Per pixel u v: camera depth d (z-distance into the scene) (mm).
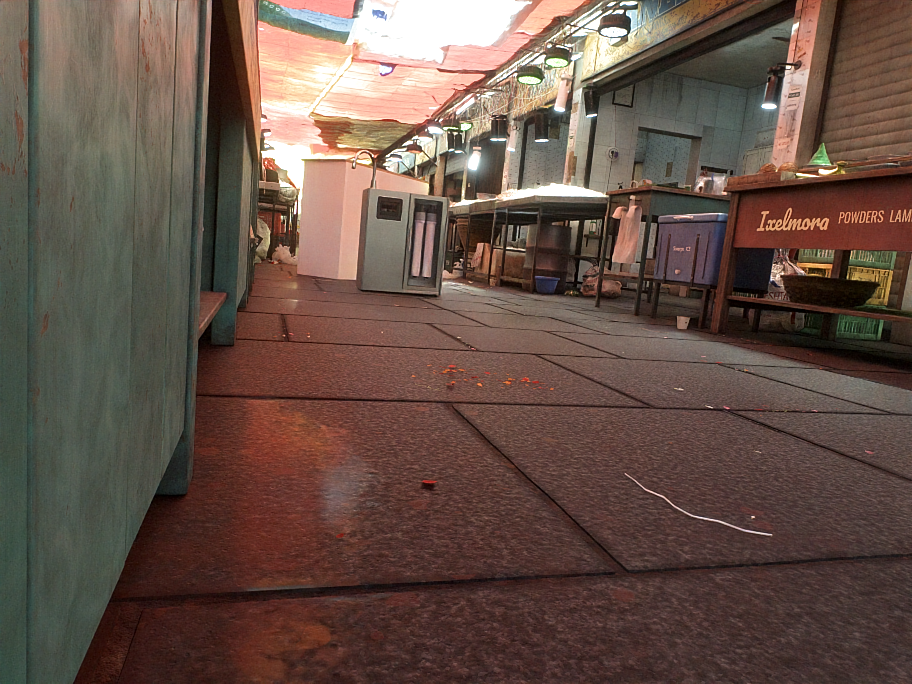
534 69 6623
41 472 218
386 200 3741
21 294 193
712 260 3375
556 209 6298
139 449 402
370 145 15568
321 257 4935
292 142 15914
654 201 3909
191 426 655
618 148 8021
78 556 271
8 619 197
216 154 1481
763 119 8102
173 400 546
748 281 3453
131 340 360
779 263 3700
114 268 306
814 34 4429
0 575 189
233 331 1537
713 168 8418
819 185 2706
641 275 3957
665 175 10058
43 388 215
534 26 6774
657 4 6238
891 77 4031
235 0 733
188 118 543
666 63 6437
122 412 342
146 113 366
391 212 3762
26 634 218
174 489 646
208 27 609
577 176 7931
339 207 4811
